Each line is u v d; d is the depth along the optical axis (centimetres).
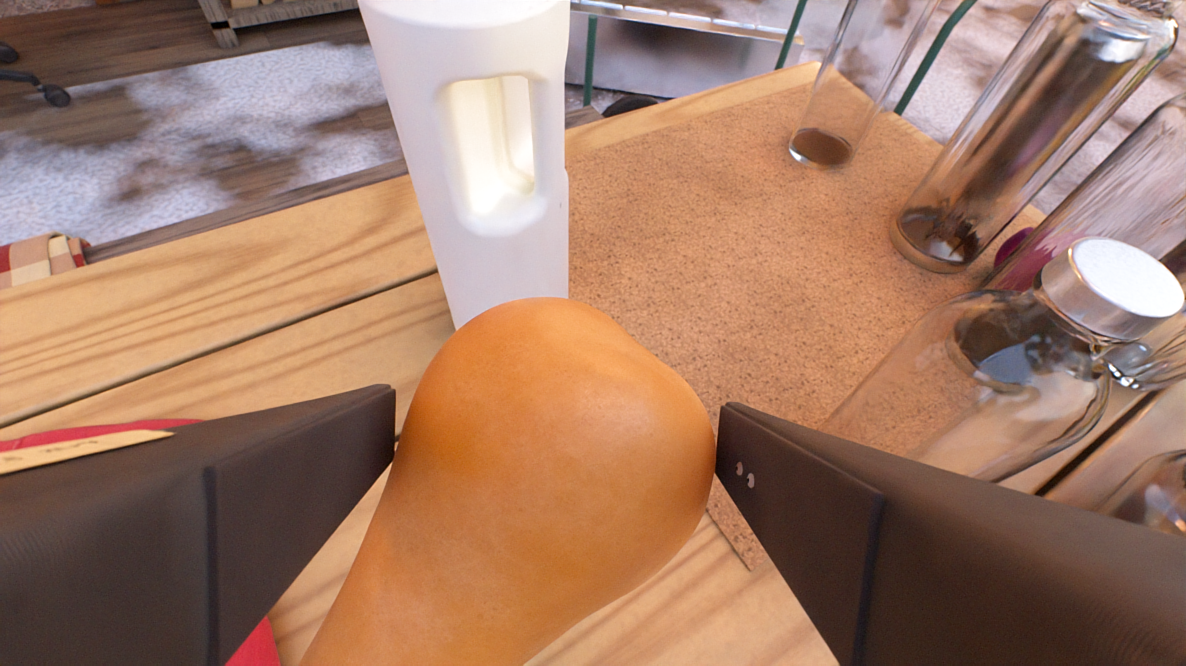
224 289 38.6
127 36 187.9
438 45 19.0
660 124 55.1
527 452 8.9
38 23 187.7
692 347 38.9
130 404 33.1
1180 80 239.6
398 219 44.1
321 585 28.3
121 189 145.9
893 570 5.8
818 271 44.5
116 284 38.1
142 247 78.2
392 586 9.7
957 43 241.5
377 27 19.5
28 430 31.6
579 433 8.9
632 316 40.1
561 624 10.3
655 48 177.6
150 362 34.8
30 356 34.3
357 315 38.3
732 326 40.4
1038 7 273.1
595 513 9.0
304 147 162.4
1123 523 5.1
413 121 22.2
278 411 7.9
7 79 153.6
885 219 49.1
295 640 26.8
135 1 201.5
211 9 178.9
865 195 50.9
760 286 43.0
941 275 45.5
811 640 28.8
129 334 35.9
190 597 5.4
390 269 41.0
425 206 26.9
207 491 5.6
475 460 9.1
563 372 9.4
